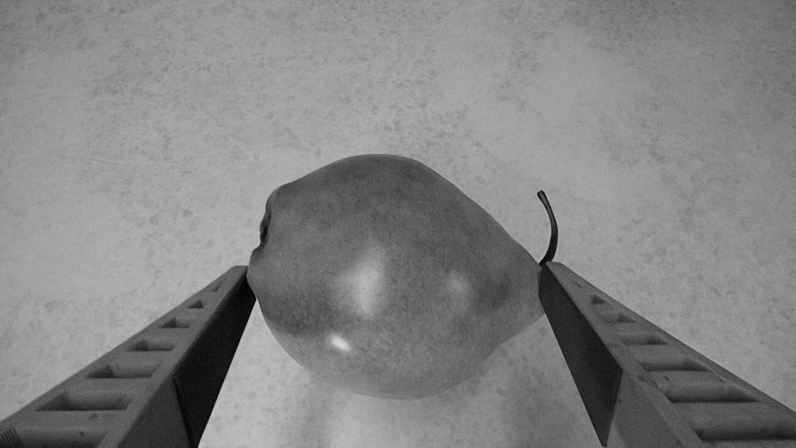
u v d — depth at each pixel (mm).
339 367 119
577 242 300
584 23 366
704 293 289
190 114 330
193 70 344
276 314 122
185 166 315
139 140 322
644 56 355
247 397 263
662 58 355
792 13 373
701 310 285
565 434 259
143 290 284
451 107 335
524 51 355
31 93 334
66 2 365
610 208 309
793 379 271
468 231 130
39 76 340
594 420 104
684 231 304
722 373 90
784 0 378
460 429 259
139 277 287
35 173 311
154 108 331
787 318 284
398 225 119
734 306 286
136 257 291
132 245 294
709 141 329
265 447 254
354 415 260
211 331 109
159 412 87
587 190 313
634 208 309
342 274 115
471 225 133
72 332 274
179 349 99
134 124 326
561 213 307
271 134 325
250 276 125
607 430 98
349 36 357
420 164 140
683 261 296
